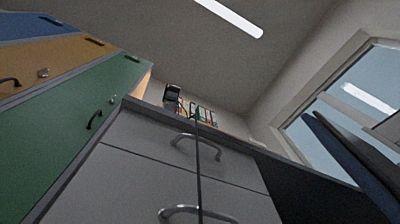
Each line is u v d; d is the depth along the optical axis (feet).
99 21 6.636
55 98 2.029
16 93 1.839
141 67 4.060
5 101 1.704
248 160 1.568
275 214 1.167
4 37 2.523
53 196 1.264
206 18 6.561
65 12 6.482
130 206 0.774
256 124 7.845
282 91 7.041
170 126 1.429
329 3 6.301
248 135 7.623
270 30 6.794
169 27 6.745
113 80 2.984
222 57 7.416
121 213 0.734
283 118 6.913
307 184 1.953
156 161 1.059
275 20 6.595
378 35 4.871
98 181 0.796
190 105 5.217
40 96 1.951
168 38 6.980
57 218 0.627
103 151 0.938
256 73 7.824
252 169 1.480
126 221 0.719
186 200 0.934
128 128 1.176
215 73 7.836
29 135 1.540
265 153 1.691
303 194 2.073
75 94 2.245
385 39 4.792
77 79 2.525
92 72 2.873
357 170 1.360
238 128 7.730
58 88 2.188
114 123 1.151
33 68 2.275
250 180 1.342
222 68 7.699
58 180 1.358
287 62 7.464
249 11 6.424
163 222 0.780
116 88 2.824
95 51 3.584
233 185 1.224
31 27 3.130
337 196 2.087
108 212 0.715
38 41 2.870
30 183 1.263
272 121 7.003
